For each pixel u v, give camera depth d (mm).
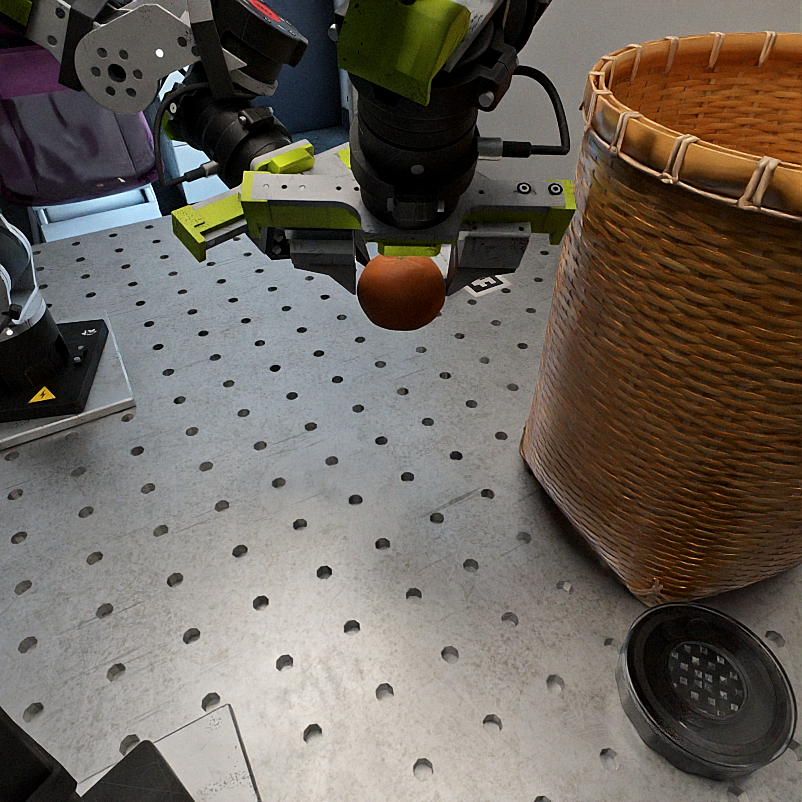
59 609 444
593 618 434
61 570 468
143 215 2177
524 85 861
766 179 236
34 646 435
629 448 366
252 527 495
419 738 377
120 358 646
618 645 424
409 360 655
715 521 365
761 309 270
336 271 370
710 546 383
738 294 272
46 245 856
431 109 238
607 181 308
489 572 462
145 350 673
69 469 544
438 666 409
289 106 3211
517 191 330
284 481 536
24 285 586
